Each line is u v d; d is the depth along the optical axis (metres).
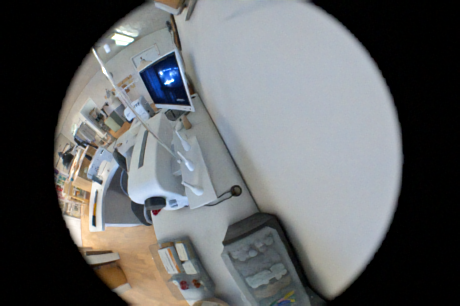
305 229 0.108
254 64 0.088
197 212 0.398
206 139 0.603
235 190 1.127
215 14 0.056
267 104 0.111
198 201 0.218
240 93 0.160
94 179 0.396
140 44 0.934
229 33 0.077
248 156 0.272
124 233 0.778
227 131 0.392
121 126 2.460
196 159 0.276
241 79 0.133
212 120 0.701
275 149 0.138
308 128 0.070
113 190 0.713
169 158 0.281
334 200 0.056
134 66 1.406
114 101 1.245
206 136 0.616
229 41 0.091
